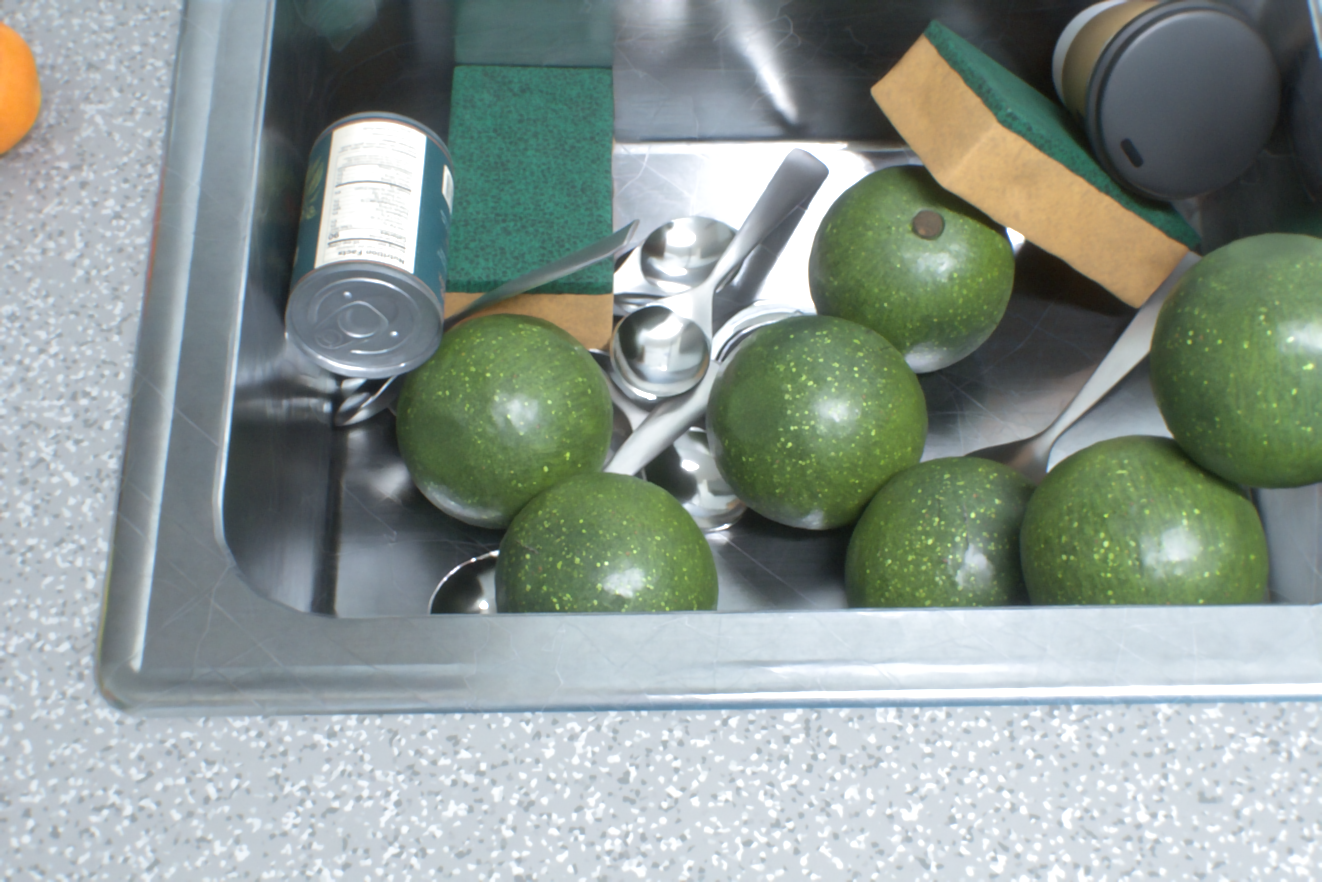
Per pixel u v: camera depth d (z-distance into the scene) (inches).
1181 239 41.31
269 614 31.99
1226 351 32.30
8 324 34.81
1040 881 29.90
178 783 30.72
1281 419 32.22
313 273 37.11
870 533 37.10
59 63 37.64
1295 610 31.94
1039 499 34.90
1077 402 41.69
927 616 31.91
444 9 42.27
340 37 41.89
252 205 36.05
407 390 38.63
